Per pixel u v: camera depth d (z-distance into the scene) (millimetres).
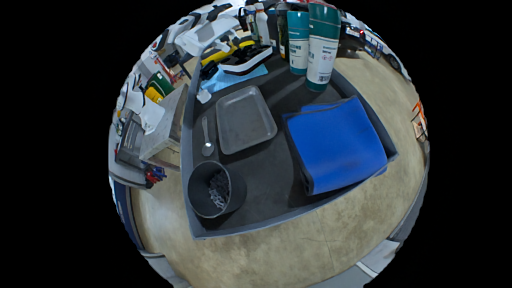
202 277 754
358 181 152
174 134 421
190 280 700
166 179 1282
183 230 1012
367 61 1613
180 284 455
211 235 158
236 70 294
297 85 274
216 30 144
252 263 828
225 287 699
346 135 199
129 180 863
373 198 843
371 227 741
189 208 180
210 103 302
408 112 1015
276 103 261
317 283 627
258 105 261
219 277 767
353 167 148
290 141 214
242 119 255
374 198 840
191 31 101
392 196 775
